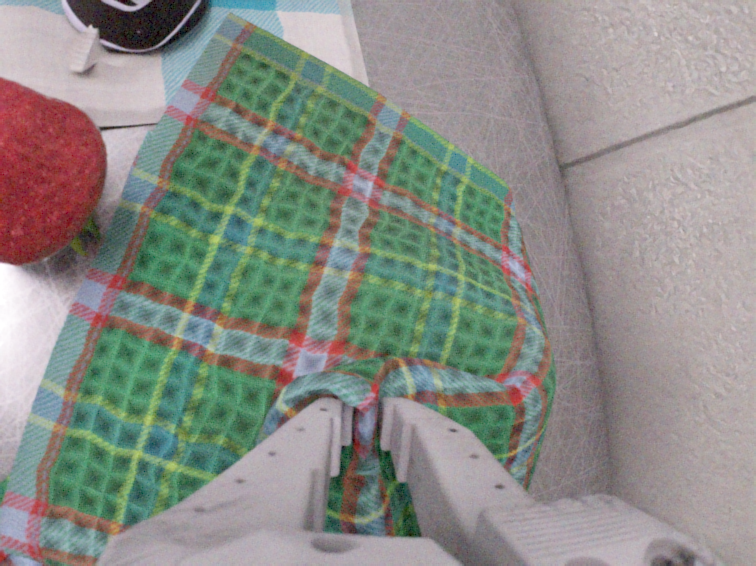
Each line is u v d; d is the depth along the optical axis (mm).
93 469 103
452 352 138
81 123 91
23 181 79
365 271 138
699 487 184
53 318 114
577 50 208
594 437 203
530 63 212
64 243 94
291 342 128
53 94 112
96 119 122
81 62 116
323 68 156
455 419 124
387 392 118
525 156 200
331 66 157
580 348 203
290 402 105
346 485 107
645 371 207
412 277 140
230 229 134
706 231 172
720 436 175
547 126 210
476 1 200
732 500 170
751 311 159
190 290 126
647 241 198
